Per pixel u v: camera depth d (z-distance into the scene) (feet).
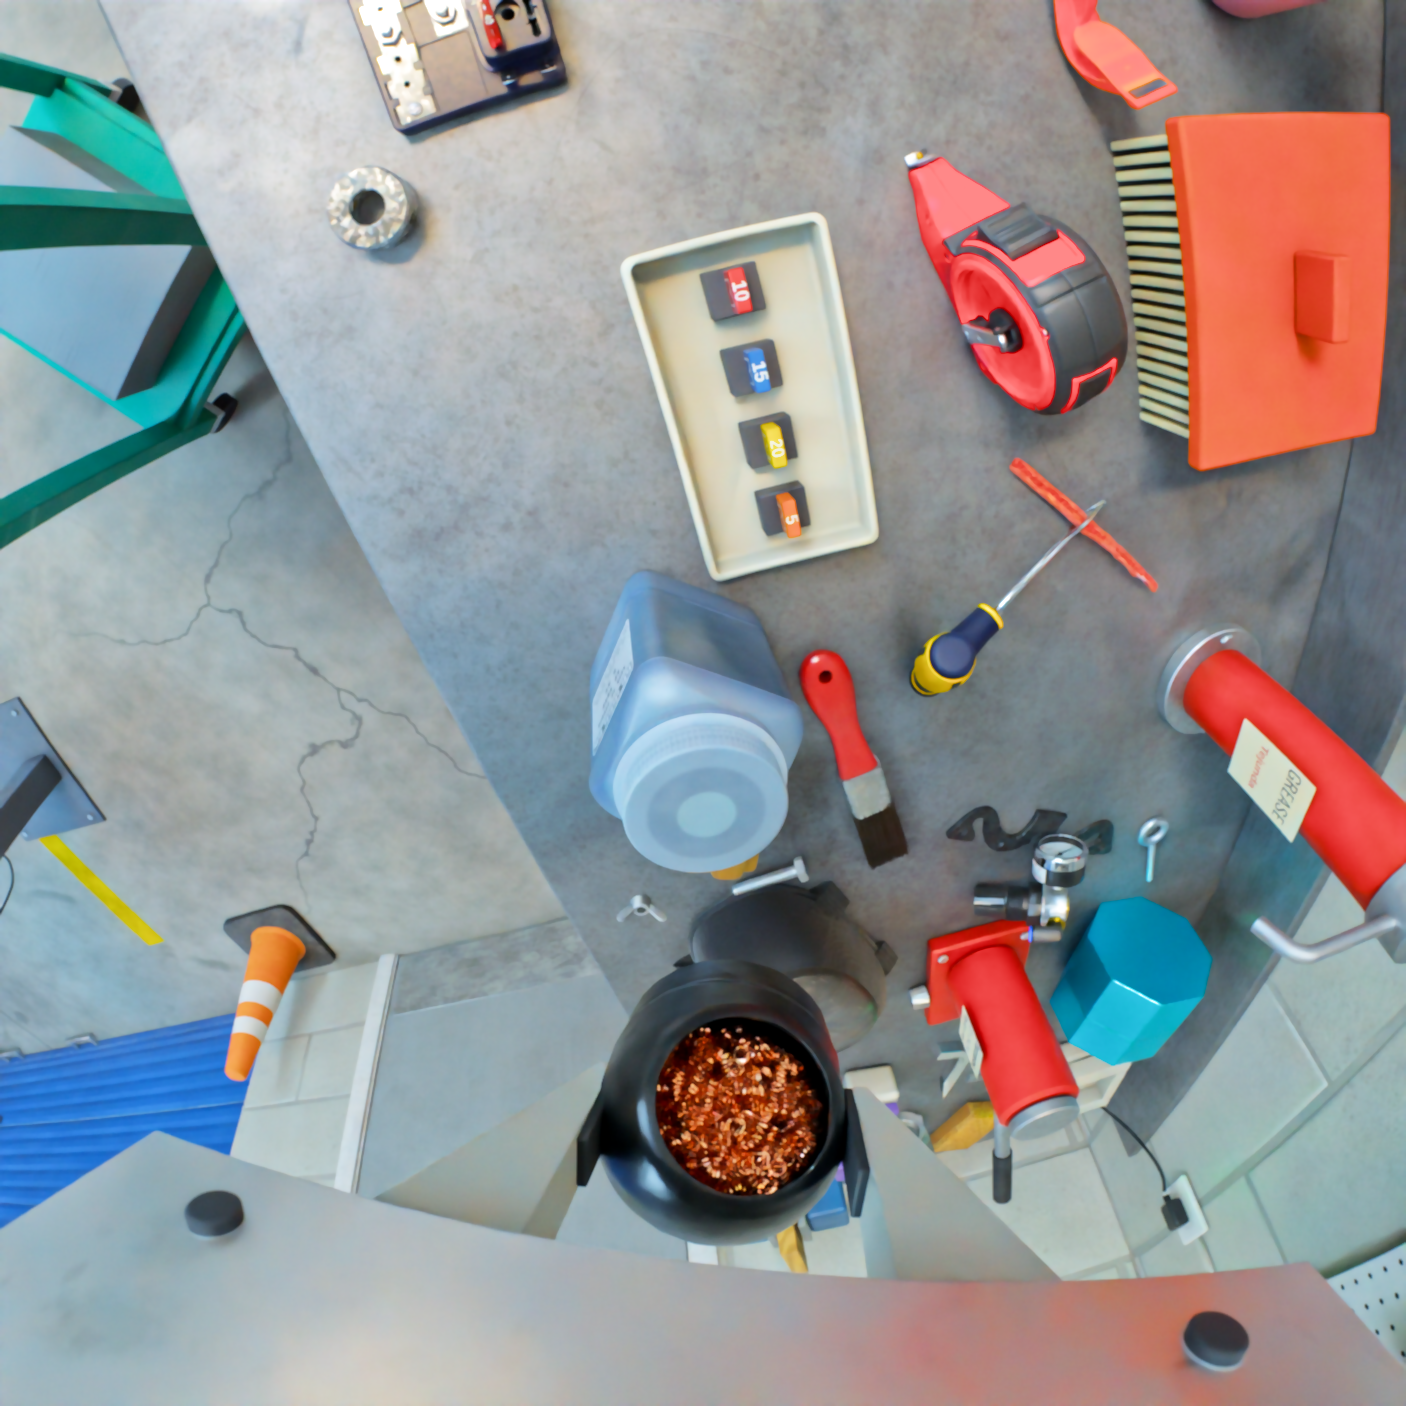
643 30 0.577
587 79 0.623
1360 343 0.652
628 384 0.941
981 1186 3.639
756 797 0.907
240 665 4.253
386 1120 5.186
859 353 0.914
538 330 0.873
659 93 0.642
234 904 5.864
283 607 4.011
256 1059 6.560
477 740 1.386
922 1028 2.331
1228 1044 2.057
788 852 1.669
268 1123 5.462
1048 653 1.310
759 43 0.591
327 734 4.714
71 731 4.418
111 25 0.442
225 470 3.356
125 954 6.293
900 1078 2.599
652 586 1.099
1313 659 1.270
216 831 5.247
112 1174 0.198
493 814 5.354
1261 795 1.143
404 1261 0.186
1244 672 1.193
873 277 0.831
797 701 1.372
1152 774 1.562
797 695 1.362
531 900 6.061
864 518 1.074
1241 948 1.831
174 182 1.829
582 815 1.545
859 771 1.443
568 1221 4.245
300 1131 5.317
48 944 6.126
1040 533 1.126
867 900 1.816
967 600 1.225
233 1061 5.142
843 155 0.704
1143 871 1.833
